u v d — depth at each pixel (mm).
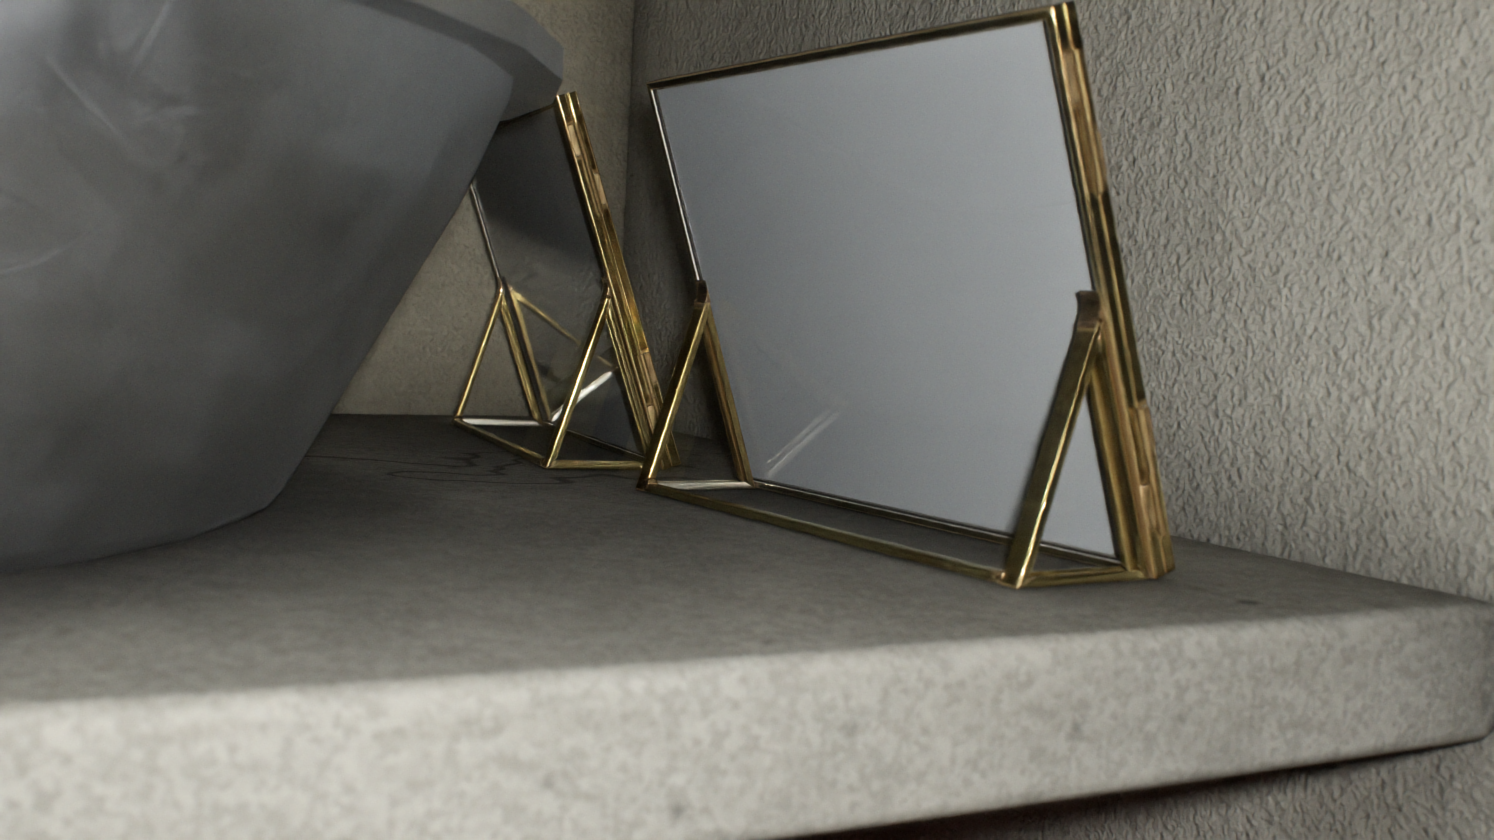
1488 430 393
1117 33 512
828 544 426
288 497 463
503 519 442
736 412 537
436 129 358
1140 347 503
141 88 275
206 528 372
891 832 621
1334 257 436
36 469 307
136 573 332
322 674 255
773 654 288
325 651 271
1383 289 421
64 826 228
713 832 281
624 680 271
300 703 244
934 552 422
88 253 286
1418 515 411
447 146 373
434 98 350
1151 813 496
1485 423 394
